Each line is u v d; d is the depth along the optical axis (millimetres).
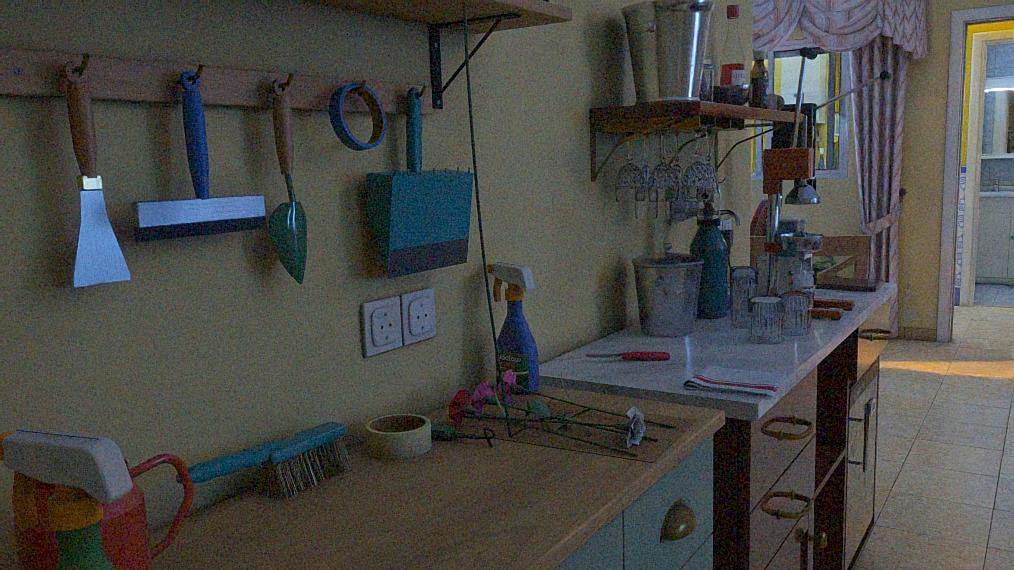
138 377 928
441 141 1364
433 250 1274
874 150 5382
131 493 758
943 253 5361
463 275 1436
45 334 839
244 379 1052
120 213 900
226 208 961
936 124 5289
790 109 2463
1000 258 7595
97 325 885
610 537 1012
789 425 1576
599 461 1107
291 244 1045
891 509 2934
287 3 1078
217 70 975
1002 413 3950
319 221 1146
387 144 1254
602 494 997
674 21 1720
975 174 6469
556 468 1086
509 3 1172
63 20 838
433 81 1332
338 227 1177
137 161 913
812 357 1638
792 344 1748
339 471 1097
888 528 2787
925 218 5400
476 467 1099
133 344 921
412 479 1065
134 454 930
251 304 1055
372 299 1245
